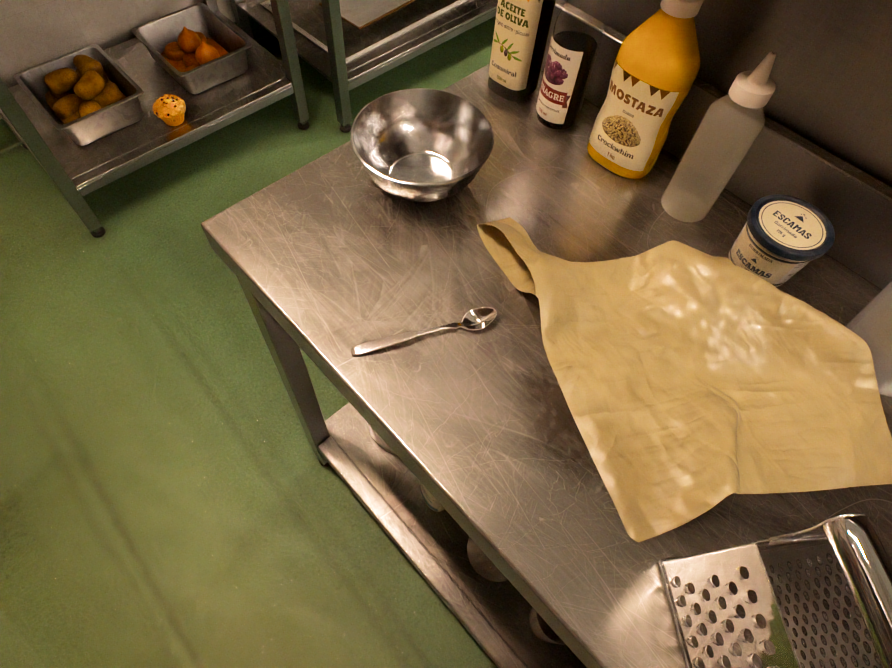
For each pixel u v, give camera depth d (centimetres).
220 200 188.4
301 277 65.1
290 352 93.3
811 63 61.5
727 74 68.8
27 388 151.2
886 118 59.2
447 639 123.9
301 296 63.7
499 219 70.7
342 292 64.2
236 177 194.1
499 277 66.0
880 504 53.6
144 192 189.1
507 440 55.7
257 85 188.8
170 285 170.0
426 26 209.9
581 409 57.1
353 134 68.4
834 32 58.3
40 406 148.7
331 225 69.3
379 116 72.9
